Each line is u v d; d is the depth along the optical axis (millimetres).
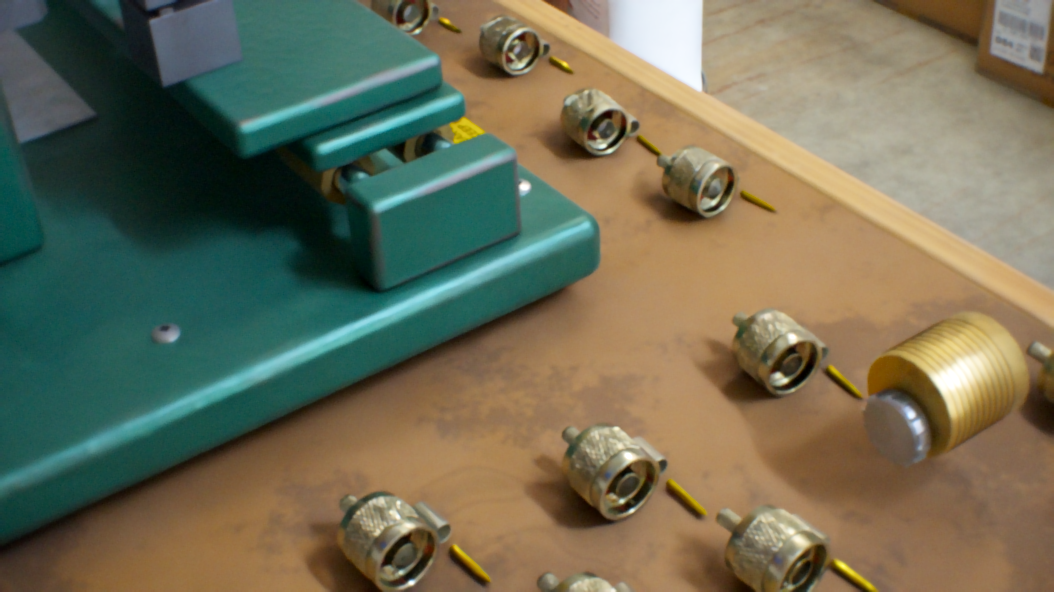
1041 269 1978
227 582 374
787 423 412
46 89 526
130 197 467
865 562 369
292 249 439
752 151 531
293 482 402
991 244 2030
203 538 386
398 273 417
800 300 457
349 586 371
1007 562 367
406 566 365
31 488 369
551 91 572
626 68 584
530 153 535
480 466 404
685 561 372
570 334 449
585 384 430
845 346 438
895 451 372
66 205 465
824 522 381
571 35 609
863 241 481
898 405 366
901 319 447
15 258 441
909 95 2371
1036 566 365
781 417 414
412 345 423
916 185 2157
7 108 417
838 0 2660
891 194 2141
